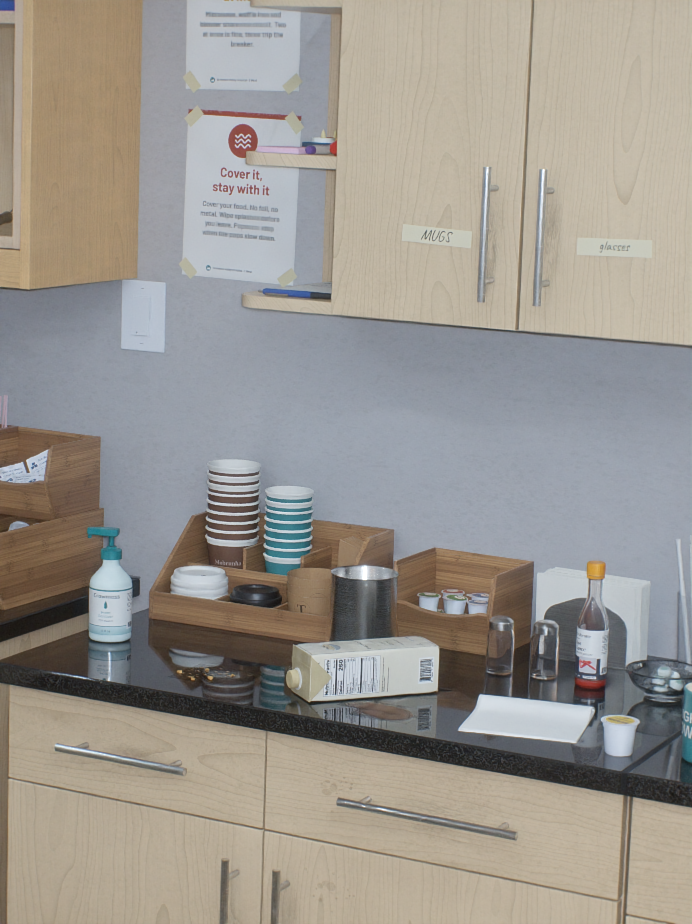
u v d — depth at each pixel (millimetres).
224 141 3816
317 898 3225
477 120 3241
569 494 3613
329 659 3233
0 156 4017
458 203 3271
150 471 3969
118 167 3841
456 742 3066
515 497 3656
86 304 3986
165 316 3915
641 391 3535
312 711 3192
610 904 3017
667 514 3541
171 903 3342
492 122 3231
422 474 3727
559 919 3054
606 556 3597
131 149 3871
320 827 3208
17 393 4078
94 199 3787
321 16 3704
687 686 3023
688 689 3029
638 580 3504
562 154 3189
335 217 3365
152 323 3922
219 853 3292
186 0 3816
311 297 3458
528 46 3191
